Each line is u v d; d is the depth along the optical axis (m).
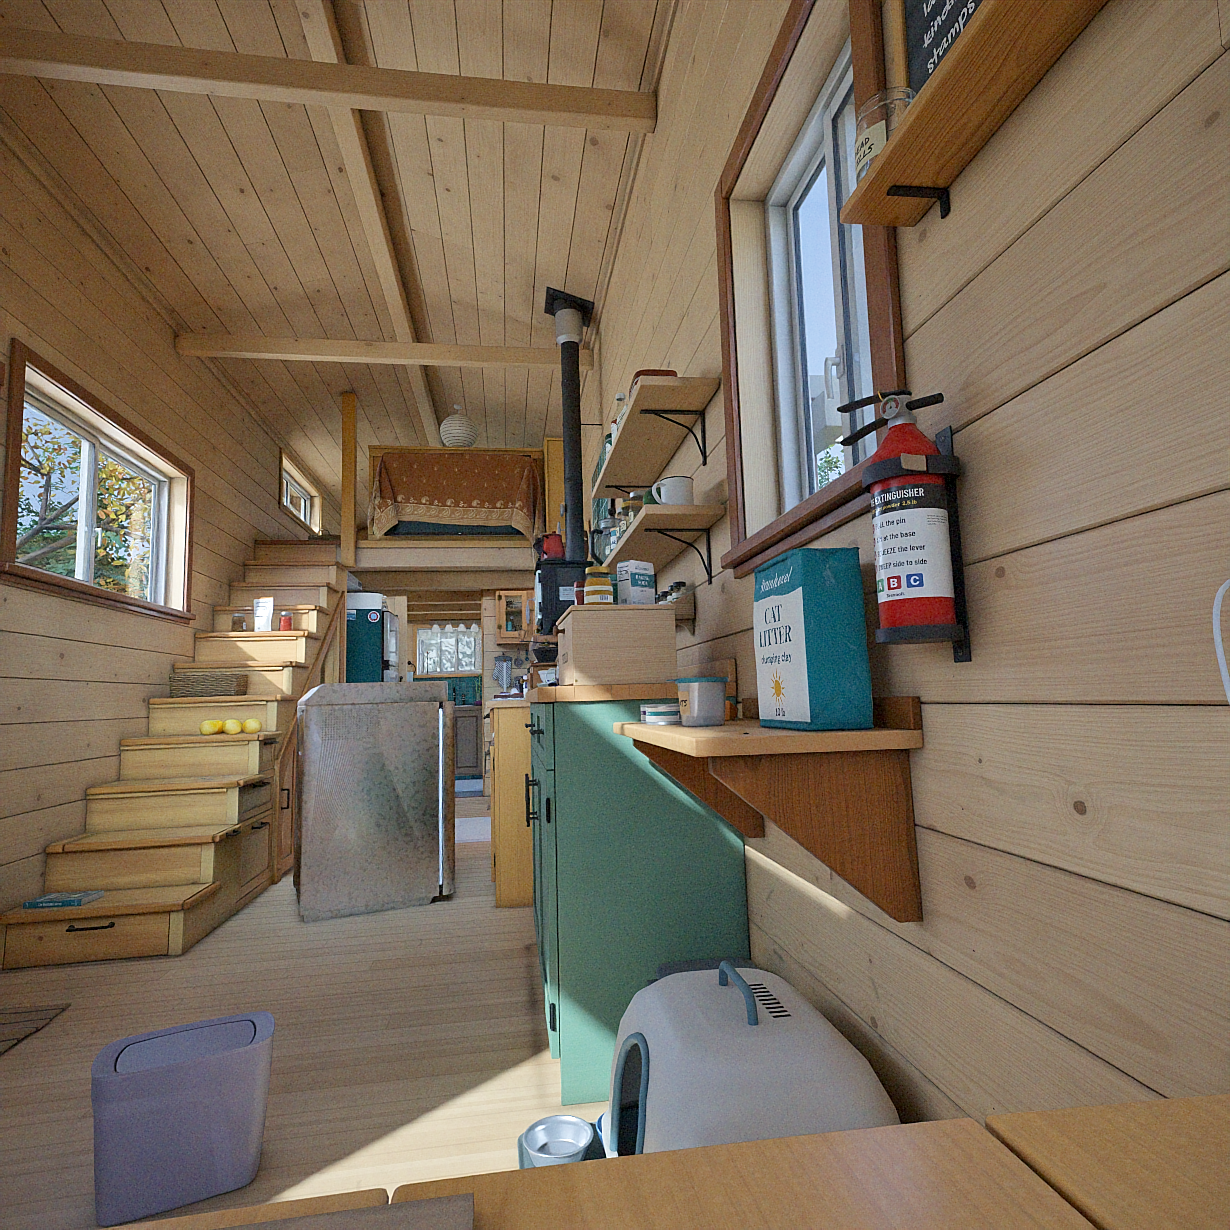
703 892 1.724
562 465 5.625
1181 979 0.630
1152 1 0.650
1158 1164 0.191
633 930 1.692
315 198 3.593
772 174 1.722
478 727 8.548
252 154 3.235
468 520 5.550
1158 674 0.643
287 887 3.688
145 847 2.998
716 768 0.992
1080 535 0.725
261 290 4.121
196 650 4.331
